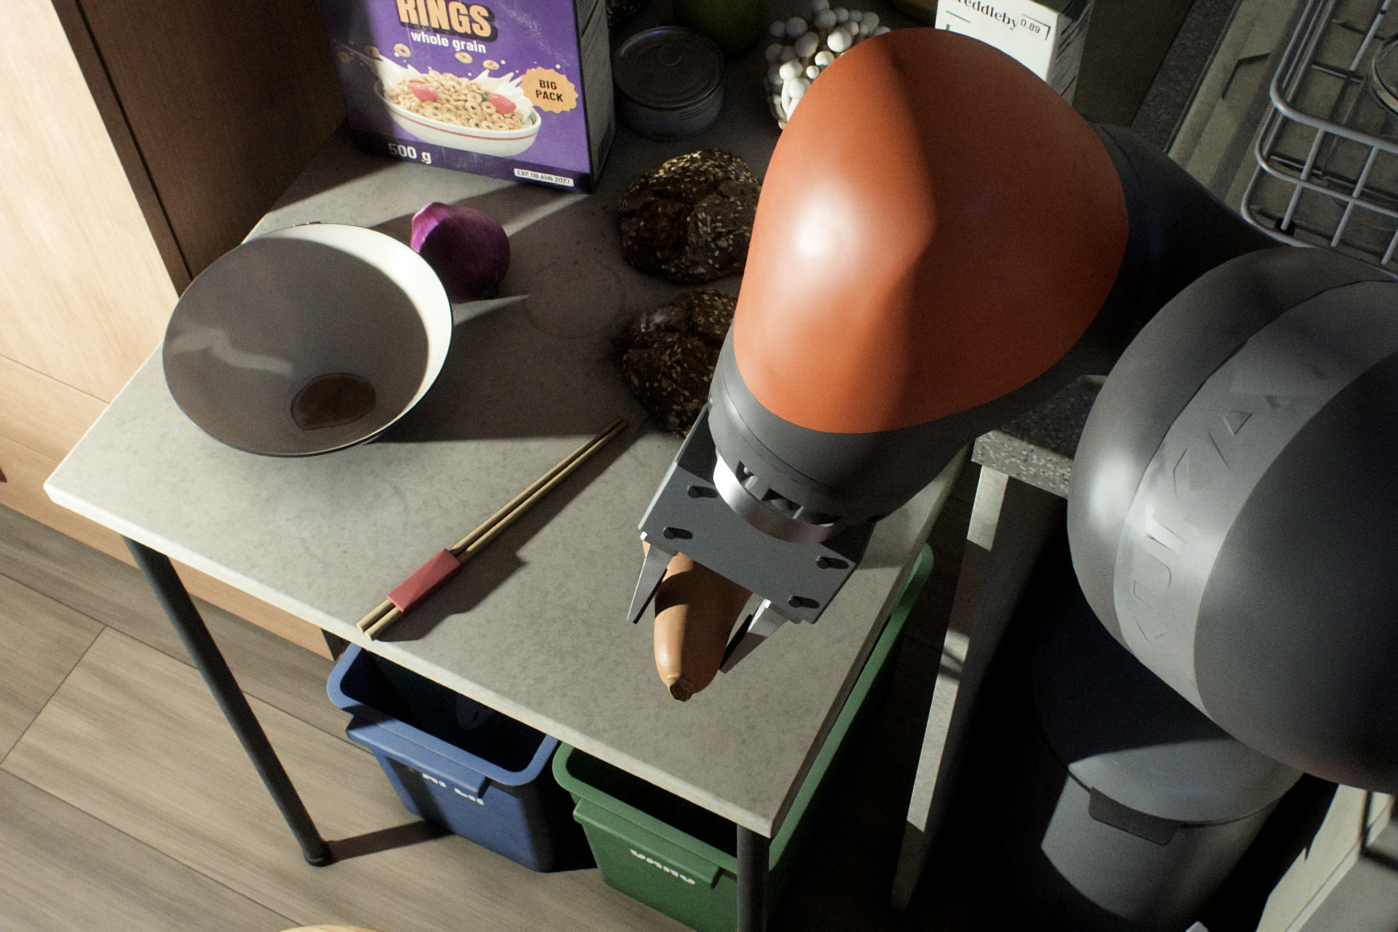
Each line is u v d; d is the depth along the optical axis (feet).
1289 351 1.565
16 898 5.956
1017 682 6.313
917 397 2.070
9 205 4.460
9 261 4.735
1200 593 1.564
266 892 5.951
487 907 5.910
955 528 6.654
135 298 4.546
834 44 4.213
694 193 4.176
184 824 6.085
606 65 4.199
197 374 3.830
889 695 6.295
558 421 4.003
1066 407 3.324
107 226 4.295
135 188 4.095
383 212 4.341
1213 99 3.719
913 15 4.627
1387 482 1.465
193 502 3.906
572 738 3.615
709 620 2.752
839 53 4.247
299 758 6.207
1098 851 5.160
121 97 3.919
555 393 4.045
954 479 3.928
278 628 6.137
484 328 4.147
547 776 5.356
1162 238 2.138
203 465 3.957
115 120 3.935
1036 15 3.816
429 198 4.362
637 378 4.000
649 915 5.886
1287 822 6.018
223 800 6.129
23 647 6.458
